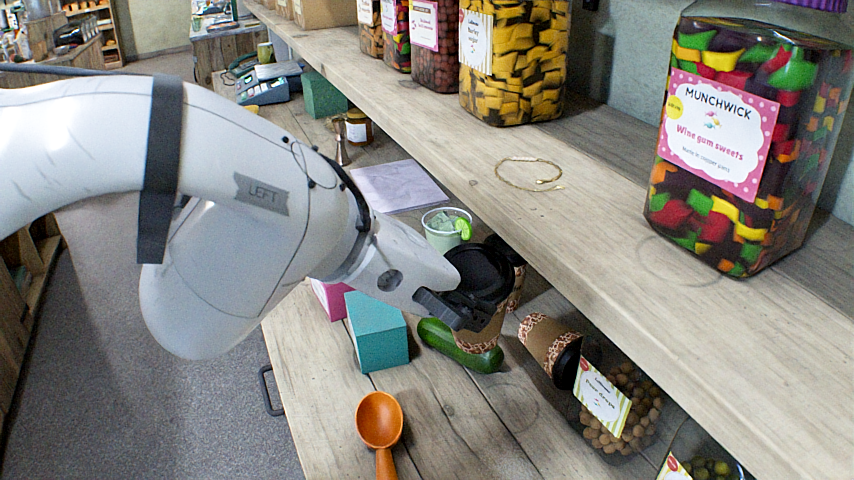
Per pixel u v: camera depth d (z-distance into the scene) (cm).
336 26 126.9
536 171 47.5
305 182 23.1
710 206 32.3
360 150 141.2
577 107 65.0
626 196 43.2
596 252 35.7
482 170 47.6
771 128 26.8
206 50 365.5
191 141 18.5
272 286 24.6
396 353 70.6
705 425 25.2
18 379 173.3
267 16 158.0
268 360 193.4
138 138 17.2
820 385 24.0
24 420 156.0
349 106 177.2
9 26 623.2
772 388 24.2
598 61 66.4
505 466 57.7
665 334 28.3
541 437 61.2
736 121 28.7
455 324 40.0
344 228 25.8
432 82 69.3
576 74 71.3
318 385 68.6
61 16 418.2
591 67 68.0
